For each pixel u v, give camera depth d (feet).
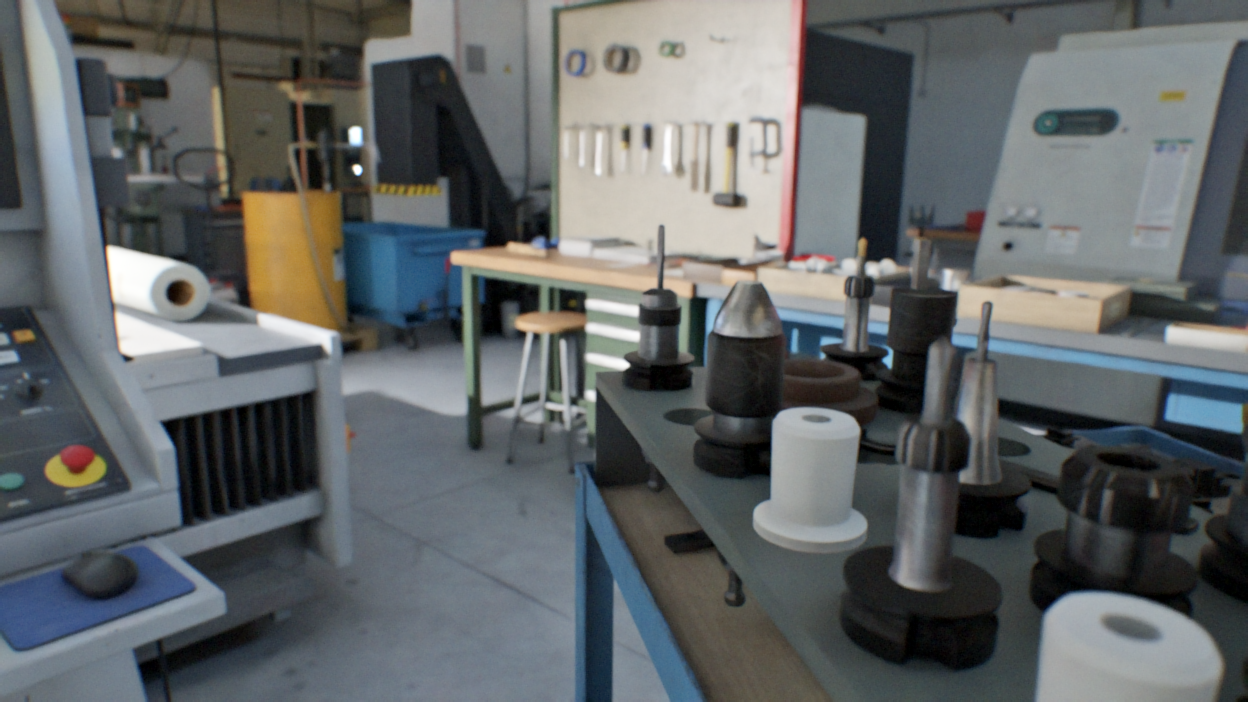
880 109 26.059
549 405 12.306
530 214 20.774
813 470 1.419
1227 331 6.168
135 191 26.654
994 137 36.016
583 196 12.483
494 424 13.398
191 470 6.869
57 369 4.185
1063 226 13.013
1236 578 1.277
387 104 18.544
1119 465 1.266
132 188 26.725
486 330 20.270
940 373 1.093
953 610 1.084
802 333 9.308
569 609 7.898
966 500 1.484
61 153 4.118
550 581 8.419
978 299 7.071
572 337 20.090
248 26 59.041
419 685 6.728
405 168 18.452
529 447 12.345
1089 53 13.585
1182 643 0.789
